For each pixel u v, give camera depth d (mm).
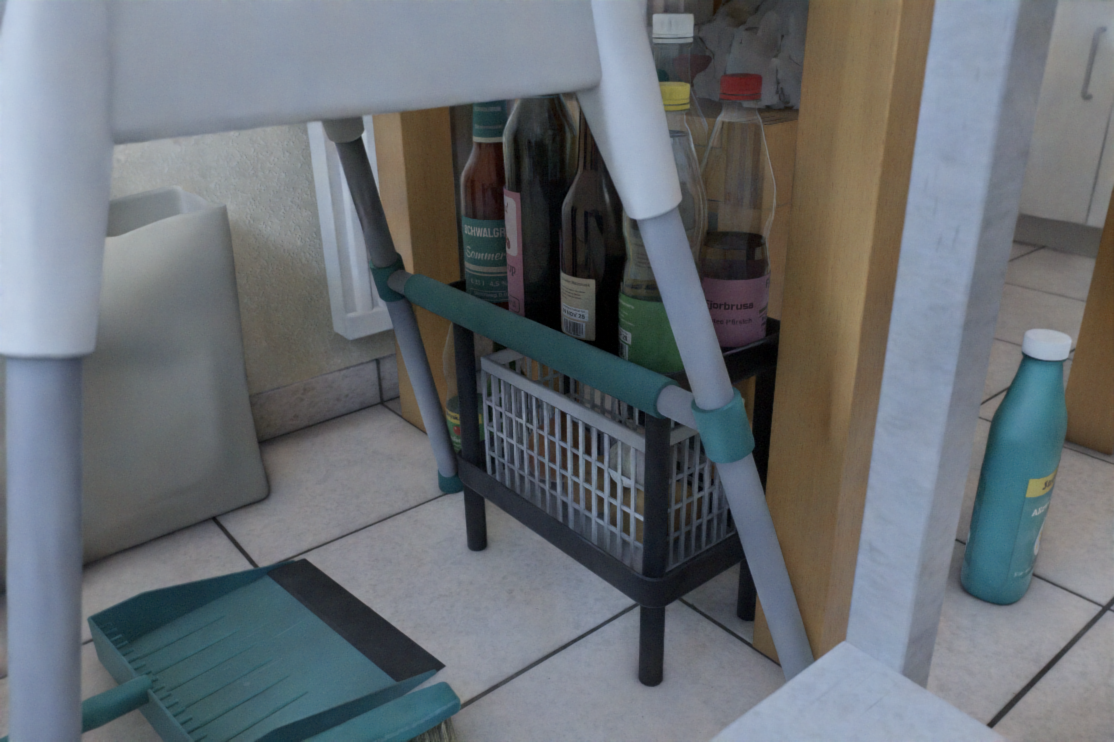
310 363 1231
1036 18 352
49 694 340
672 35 694
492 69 421
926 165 386
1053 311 1619
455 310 784
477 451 927
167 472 963
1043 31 359
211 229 922
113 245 888
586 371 660
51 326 318
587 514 813
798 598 760
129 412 914
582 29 447
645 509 715
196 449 979
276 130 1103
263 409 1197
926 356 411
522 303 779
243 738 733
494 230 804
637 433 727
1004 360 1420
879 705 452
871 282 629
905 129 598
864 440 694
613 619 867
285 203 1139
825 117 614
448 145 1105
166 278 896
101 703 702
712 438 573
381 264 867
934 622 481
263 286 1153
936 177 384
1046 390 800
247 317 1152
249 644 836
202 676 799
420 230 1116
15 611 334
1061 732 727
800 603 760
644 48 467
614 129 479
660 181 495
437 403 999
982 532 856
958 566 932
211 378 961
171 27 328
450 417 1117
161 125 336
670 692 775
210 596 893
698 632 846
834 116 609
